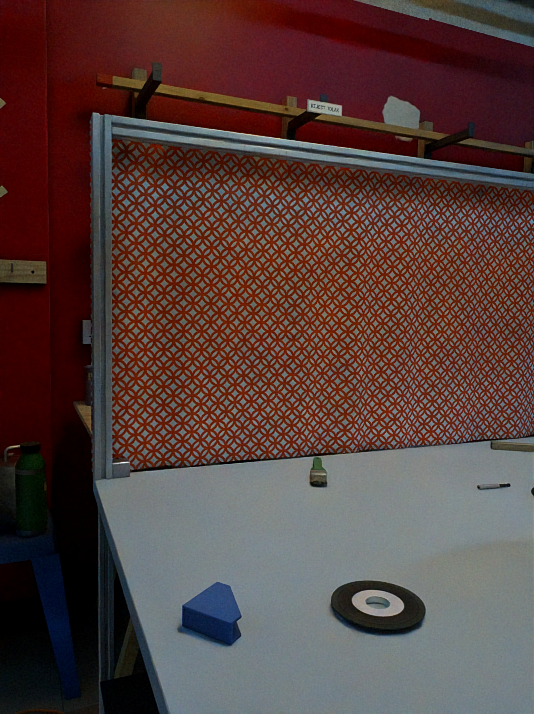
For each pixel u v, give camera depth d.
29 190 1.822
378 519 1.102
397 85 2.533
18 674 1.716
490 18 2.701
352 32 2.421
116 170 1.308
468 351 1.728
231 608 0.716
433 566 0.908
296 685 0.617
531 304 1.806
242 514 1.112
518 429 1.826
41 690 1.648
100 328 1.276
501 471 1.446
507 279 1.768
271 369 1.499
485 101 2.734
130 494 1.213
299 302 1.507
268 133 2.314
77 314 2.085
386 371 1.626
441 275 1.670
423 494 1.255
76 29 1.997
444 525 1.080
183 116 2.172
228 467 1.427
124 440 1.370
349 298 1.558
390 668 0.650
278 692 0.605
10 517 1.682
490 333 1.762
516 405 1.814
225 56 2.214
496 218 1.726
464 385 1.733
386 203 1.581
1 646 1.851
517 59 2.788
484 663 0.663
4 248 1.809
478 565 0.915
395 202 1.588
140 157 1.326
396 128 2.402
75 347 2.093
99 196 1.248
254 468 1.424
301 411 1.537
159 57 2.117
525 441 1.780
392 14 2.490
